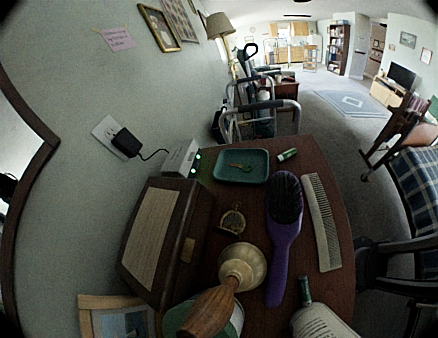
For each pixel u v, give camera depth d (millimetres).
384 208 418
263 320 75
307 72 2601
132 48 198
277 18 2127
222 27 640
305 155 211
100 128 165
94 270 98
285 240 129
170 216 137
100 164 171
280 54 3525
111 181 193
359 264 292
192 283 127
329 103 1424
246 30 3146
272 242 147
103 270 115
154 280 89
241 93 2599
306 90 1876
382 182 527
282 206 156
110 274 125
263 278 115
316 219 137
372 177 617
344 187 735
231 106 927
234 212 187
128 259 111
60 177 88
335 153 946
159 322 81
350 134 970
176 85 448
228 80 2226
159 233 126
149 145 313
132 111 249
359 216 541
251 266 105
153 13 204
